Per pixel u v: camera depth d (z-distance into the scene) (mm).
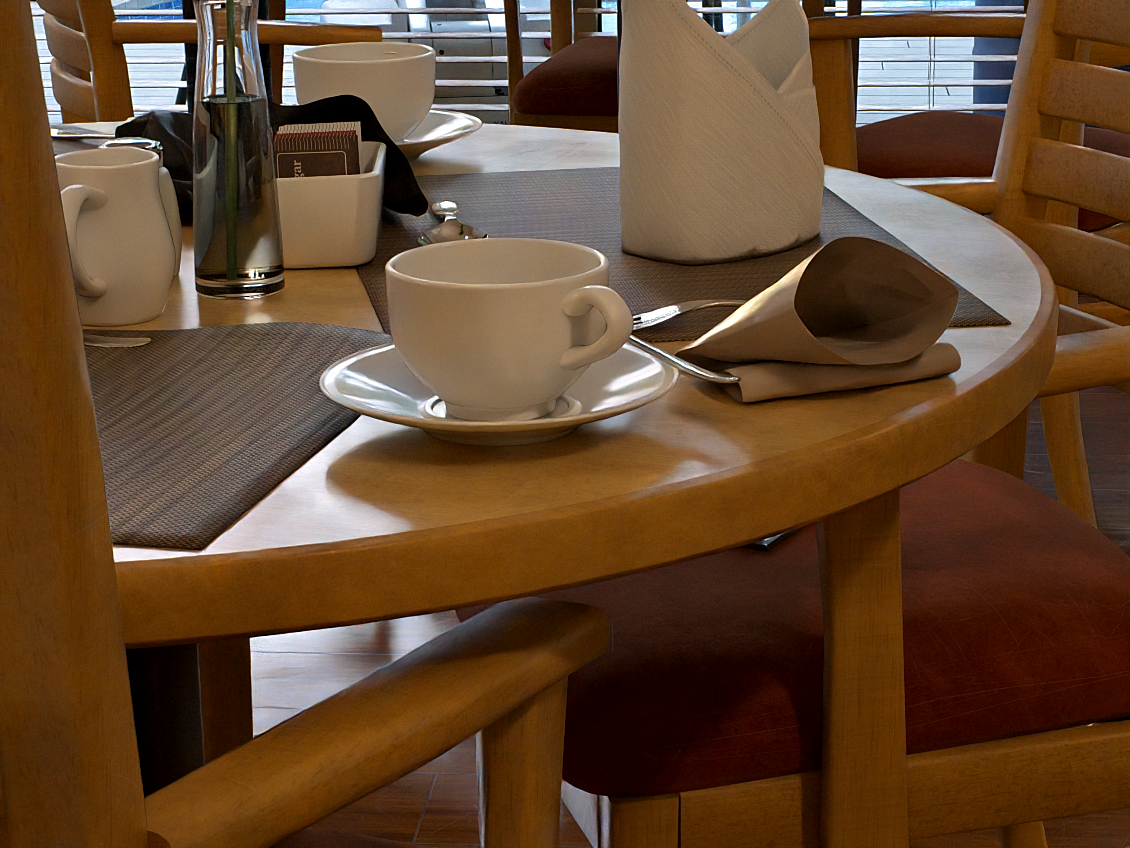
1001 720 1538
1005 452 1928
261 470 1029
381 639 2891
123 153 1295
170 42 2869
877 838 1490
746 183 1370
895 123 3245
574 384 1114
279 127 1432
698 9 4603
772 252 1396
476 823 2423
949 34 2833
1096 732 1556
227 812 863
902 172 2988
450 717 960
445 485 1010
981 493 1784
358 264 1384
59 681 786
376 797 2483
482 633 1046
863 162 3024
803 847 1511
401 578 950
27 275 721
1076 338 1457
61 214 733
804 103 1394
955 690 1527
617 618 1562
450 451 1054
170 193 1357
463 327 1036
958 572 1625
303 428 1086
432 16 5388
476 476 1021
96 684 796
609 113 3761
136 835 837
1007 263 1373
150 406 1122
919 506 1757
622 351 1126
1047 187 1857
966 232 1451
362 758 917
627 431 1078
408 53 1717
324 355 1191
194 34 2864
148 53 7495
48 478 755
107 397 1137
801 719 1494
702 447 1054
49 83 4746
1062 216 2851
